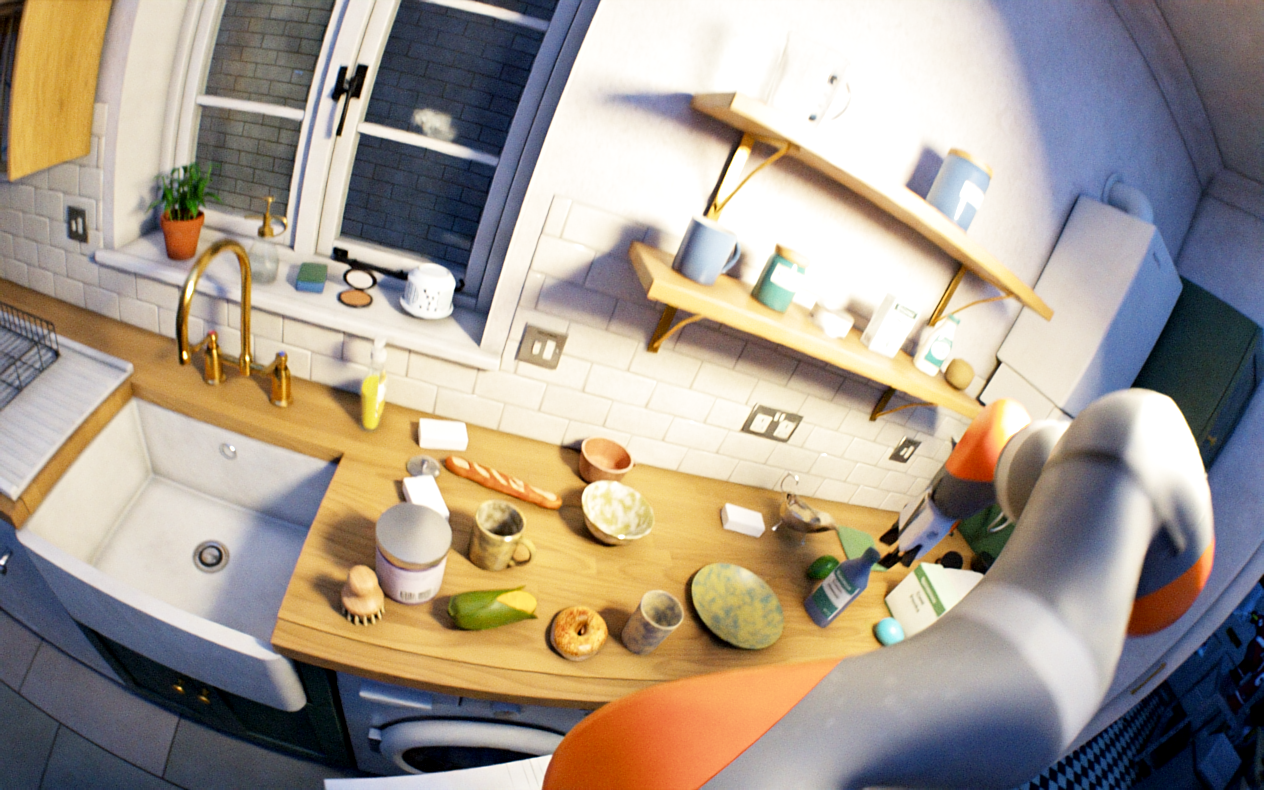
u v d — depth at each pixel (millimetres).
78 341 672
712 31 723
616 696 664
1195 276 1021
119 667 625
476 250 1077
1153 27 592
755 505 1242
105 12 408
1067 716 153
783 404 1174
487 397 1058
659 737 210
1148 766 1383
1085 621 176
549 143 805
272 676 540
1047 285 1040
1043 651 177
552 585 809
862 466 1340
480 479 935
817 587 1044
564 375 1055
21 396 472
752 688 230
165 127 732
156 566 661
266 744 826
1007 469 449
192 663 527
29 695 474
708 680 248
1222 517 797
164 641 490
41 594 483
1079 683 159
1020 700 165
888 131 845
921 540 713
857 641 926
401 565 607
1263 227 675
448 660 616
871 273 1018
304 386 952
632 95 776
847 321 876
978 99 806
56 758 417
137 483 747
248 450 818
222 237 916
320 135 853
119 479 674
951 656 204
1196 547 181
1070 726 152
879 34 732
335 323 885
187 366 817
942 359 995
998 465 479
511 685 620
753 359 1094
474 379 1032
